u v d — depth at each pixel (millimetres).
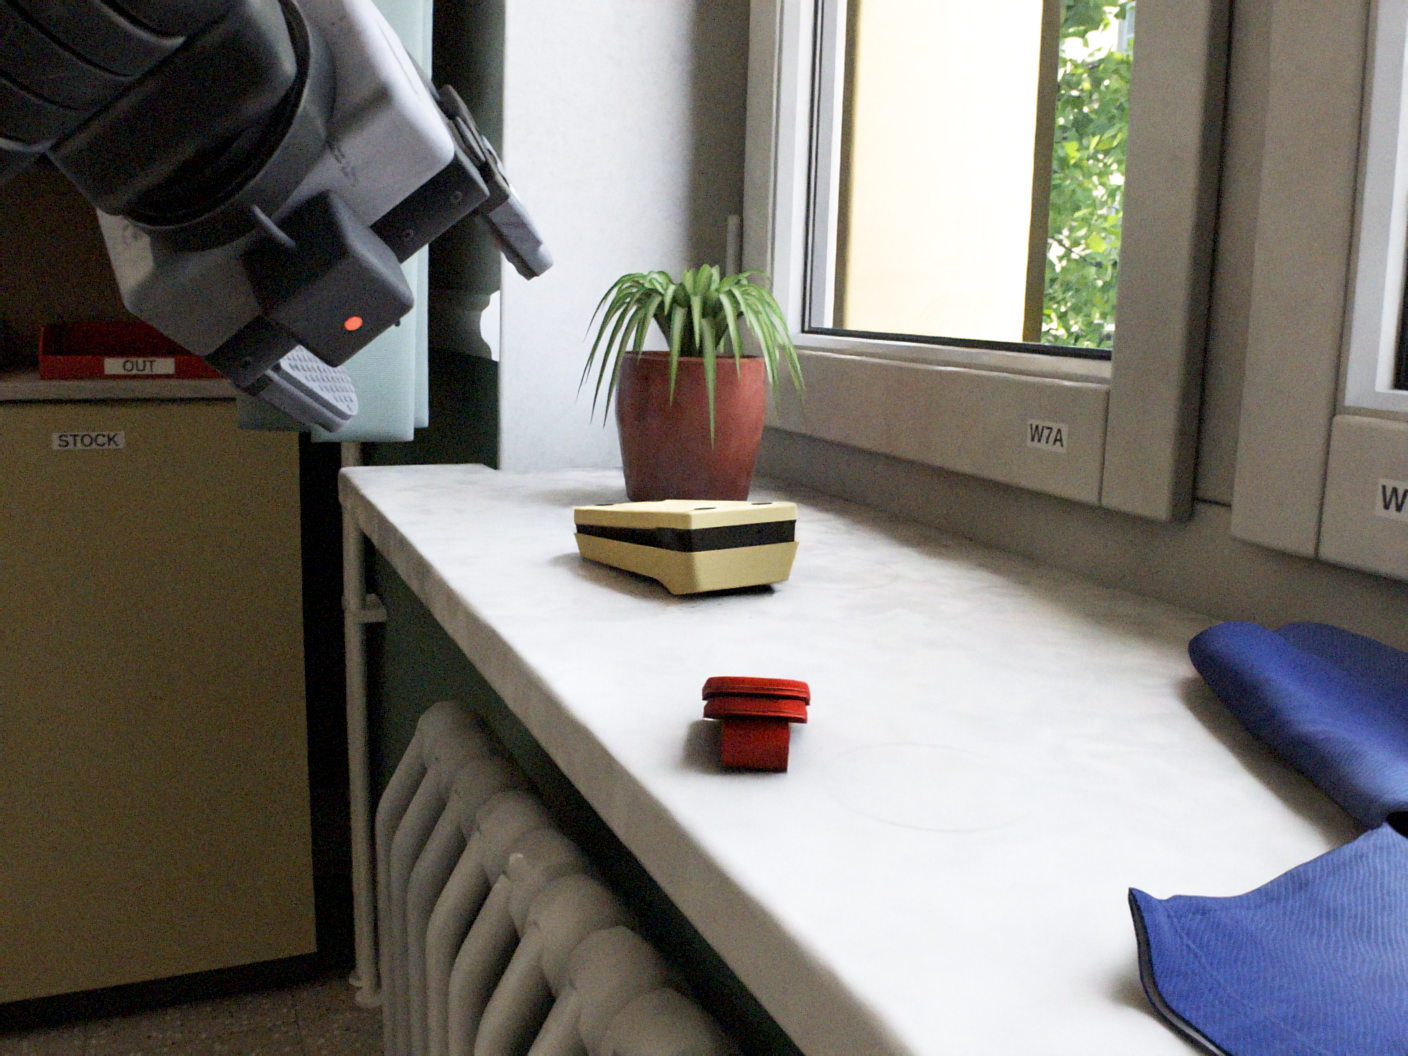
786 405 1006
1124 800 379
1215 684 465
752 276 1053
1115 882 323
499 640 540
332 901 2001
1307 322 541
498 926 648
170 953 1607
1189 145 600
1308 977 269
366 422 917
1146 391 637
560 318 1054
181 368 1544
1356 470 521
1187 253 606
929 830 353
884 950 285
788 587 654
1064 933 295
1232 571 614
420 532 761
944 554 760
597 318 1070
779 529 636
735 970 323
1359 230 519
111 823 1545
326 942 1871
